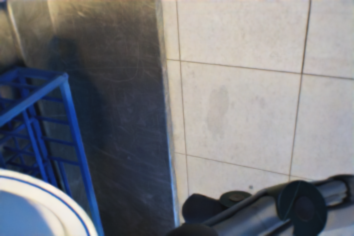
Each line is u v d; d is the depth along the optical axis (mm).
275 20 558
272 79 607
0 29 557
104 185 831
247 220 106
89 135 767
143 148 726
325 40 546
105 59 652
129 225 870
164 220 812
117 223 884
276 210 108
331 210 114
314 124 619
